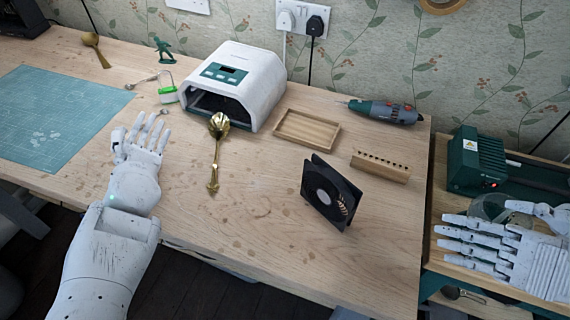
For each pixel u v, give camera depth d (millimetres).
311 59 873
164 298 1265
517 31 676
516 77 745
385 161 677
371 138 777
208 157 719
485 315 1078
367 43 808
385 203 654
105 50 990
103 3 1009
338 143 762
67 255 388
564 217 340
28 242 1398
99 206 412
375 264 568
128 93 855
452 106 857
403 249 589
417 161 733
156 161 617
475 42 720
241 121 786
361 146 758
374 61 838
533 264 379
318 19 782
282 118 792
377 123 813
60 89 856
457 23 704
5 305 1161
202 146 740
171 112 813
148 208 482
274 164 712
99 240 382
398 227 619
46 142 730
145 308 1239
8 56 951
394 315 514
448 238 662
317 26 789
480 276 611
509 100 791
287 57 922
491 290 629
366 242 596
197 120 797
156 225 443
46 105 812
